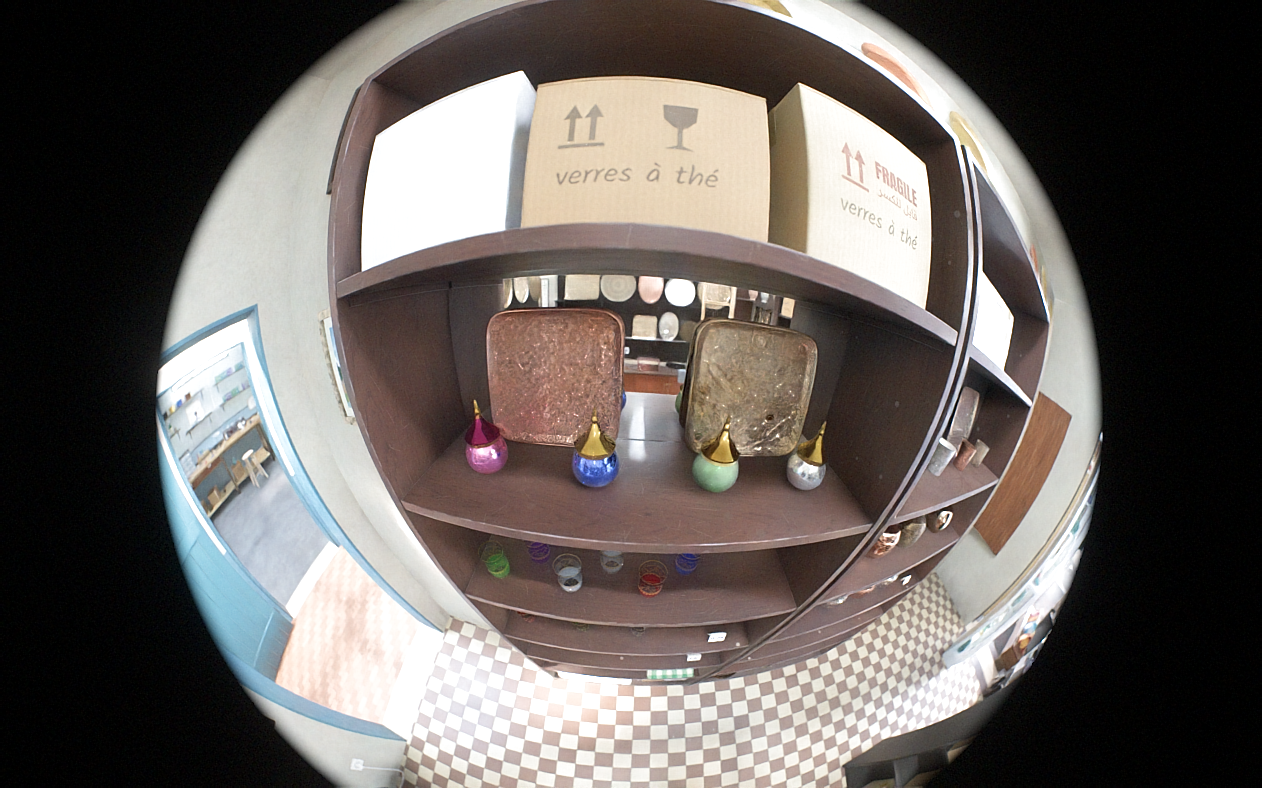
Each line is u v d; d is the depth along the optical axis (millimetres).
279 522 1113
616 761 594
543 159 148
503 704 830
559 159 149
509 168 157
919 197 109
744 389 437
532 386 446
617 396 440
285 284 294
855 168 121
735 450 357
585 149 145
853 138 101
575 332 414
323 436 586
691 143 140
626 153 147
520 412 463
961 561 941
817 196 147
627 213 174
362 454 604
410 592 975
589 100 118
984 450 339
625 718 864
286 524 1166
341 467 656
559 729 756
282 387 374
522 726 726
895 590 586
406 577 979
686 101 116
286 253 248
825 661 998
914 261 152
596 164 153
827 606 605
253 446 1442
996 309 172
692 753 625
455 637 1150
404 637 991
